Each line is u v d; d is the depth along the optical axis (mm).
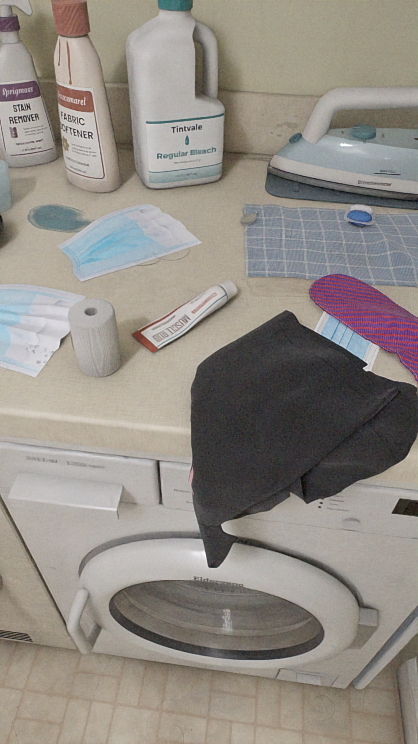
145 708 1115
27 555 821
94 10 814
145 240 714
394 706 1129
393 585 731
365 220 741
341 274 665
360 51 809
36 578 882
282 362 536
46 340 569
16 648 1191
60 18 661
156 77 705
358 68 826
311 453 477
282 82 854
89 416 502
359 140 785
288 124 882
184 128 765
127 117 907
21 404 511
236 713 1113
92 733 1082
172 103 735
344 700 1134
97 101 725
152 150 775
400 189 798
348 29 791
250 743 1076
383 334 586
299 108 862
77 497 604
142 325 597
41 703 1117
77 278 657
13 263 677
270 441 483
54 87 886
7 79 779
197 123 766
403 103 749
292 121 878
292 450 481
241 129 898
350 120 865
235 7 788
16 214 763
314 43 809
